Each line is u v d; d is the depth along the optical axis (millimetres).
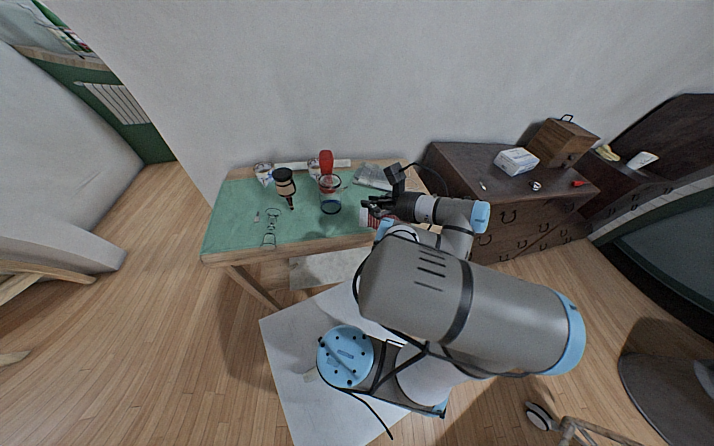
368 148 907
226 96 587
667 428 892
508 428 855
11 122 1046
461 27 573
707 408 830
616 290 1472
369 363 268
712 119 966
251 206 665
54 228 862
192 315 1034
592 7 592
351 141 856
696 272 1445
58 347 853
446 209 361
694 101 996
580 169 1260
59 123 1186
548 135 894
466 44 620
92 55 1185
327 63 592
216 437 731
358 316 496
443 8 522
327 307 502
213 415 776
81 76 1219
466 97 797
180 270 1189
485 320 120
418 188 831
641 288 1511
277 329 453
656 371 958
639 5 631
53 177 1125
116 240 1249
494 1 525
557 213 966
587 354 1114
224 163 778
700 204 1266
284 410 355
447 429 844
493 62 688
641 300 1434
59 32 1223
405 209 414
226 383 864
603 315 1307
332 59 586
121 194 1528
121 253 1156
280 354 420
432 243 336
